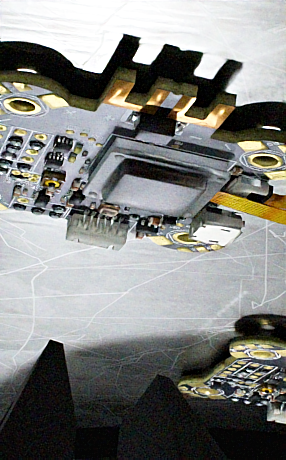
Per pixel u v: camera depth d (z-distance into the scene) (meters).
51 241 0.203
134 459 0.145
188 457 0.133
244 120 0.161
